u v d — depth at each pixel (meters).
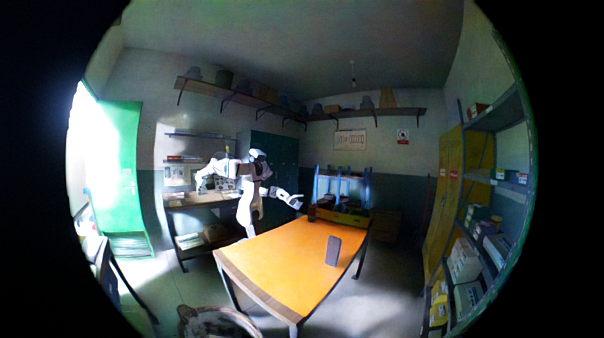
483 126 0.501
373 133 2.657
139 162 1.057
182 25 0.727
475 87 0.614
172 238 1.004
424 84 1.826
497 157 0.422
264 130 2.803
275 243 0.931
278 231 1.120
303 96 3.322
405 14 0.648
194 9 0.583
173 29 0.709
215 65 1.785
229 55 1.613
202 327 0.358
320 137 3.369
